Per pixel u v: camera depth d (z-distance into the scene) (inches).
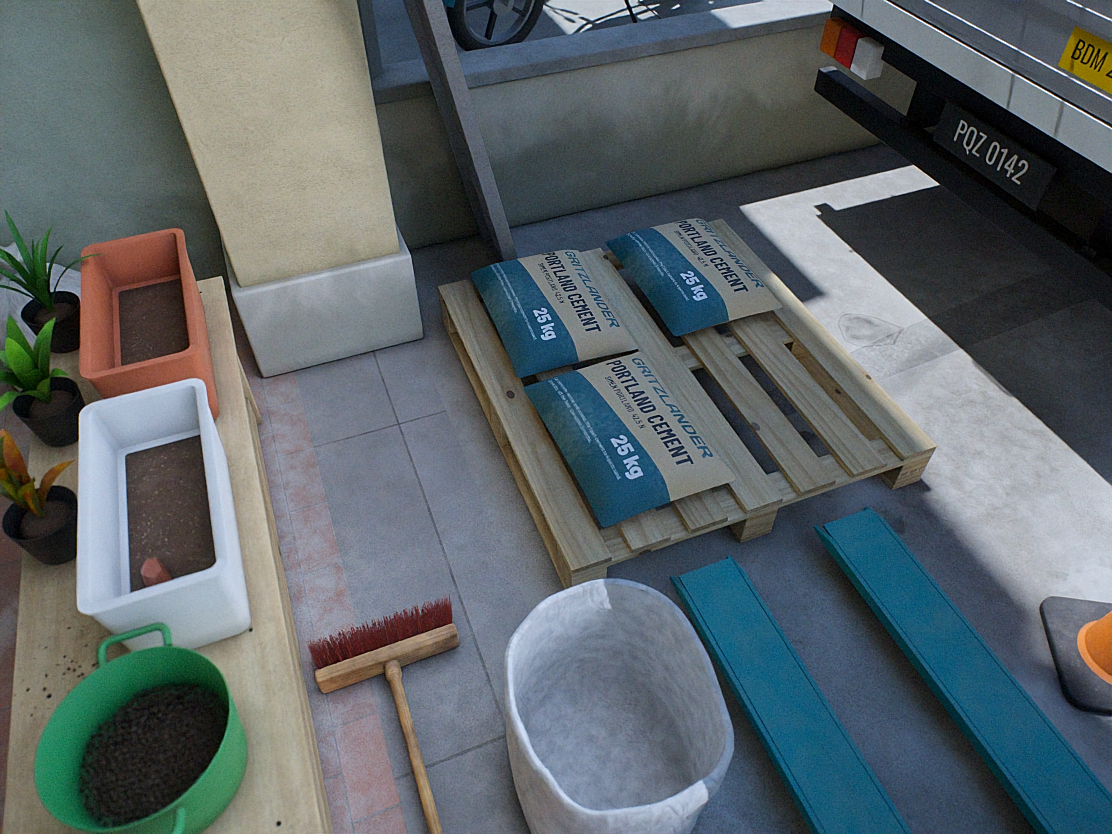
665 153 118.79
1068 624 73.27
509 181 112.32
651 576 77.83
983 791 64.38
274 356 94.78
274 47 73.10
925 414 92.12
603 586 58.79
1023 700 65.95
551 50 103.30
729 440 82.28
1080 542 80.28
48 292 70.96
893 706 69.06
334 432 90.72
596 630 63.72
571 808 48.96
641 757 66.04
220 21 70.15
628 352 98.42
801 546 80.08
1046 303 105.39
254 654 53.10
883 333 101.60
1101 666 69.81
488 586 77.18
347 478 86.23
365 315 95.55
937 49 88.27
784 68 116.35
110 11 81.98
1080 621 73.47
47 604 55.73
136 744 46.76
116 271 72.54
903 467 82.12
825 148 129.62
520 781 57.17
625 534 74.52
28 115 85.59
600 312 90.45
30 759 48.64
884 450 82.20
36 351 62.05
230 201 81.26
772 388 95.09
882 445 82.66
